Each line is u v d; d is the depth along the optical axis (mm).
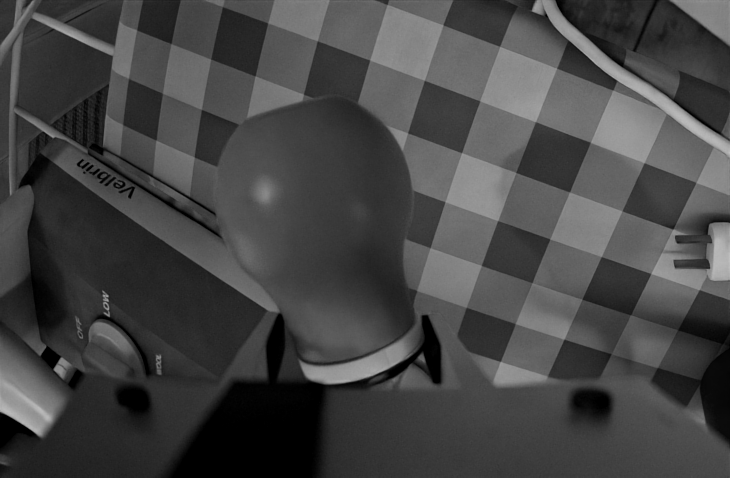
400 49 270
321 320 164
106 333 225
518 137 291
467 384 146
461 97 281
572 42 271
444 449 77
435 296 318
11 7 321
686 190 308
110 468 50
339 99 168
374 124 170
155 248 252
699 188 308
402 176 173
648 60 297
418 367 322
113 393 69
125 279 234
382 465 70
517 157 294
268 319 177
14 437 1019
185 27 253
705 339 342
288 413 71
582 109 289
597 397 95
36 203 214
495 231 307
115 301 229
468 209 302
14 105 262
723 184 309
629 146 297
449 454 76
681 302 332
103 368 219
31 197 211
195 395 77
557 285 322
